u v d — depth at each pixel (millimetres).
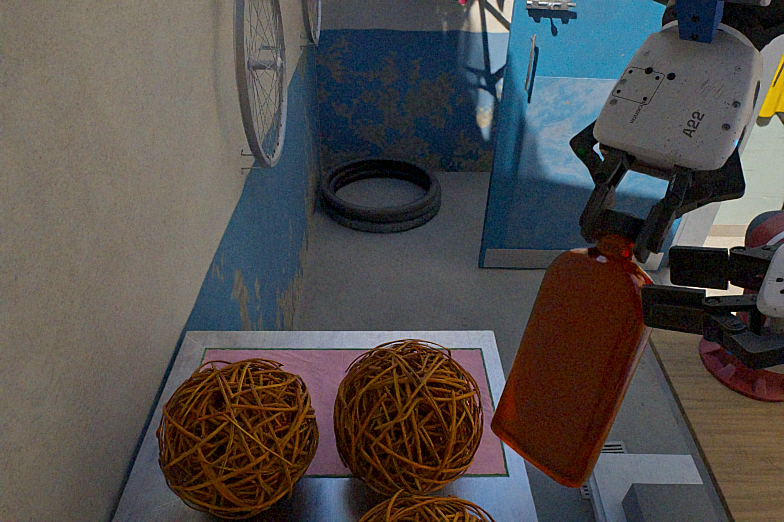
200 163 1031
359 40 2795
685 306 328
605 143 401
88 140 623
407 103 3012
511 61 1903
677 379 1048
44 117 536
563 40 1854
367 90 2961
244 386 588
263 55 1582
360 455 600
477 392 636
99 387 649
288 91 2024
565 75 1929
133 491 680
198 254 1023
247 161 1404
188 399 577
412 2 2685
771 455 905
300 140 2343
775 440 930
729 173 359
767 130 2398
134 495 676
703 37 359
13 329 490
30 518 506
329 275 2435
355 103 3006
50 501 540
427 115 3059
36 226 526
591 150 417
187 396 610
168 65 864
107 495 661
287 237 2021
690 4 340
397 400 585
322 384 834
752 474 875
